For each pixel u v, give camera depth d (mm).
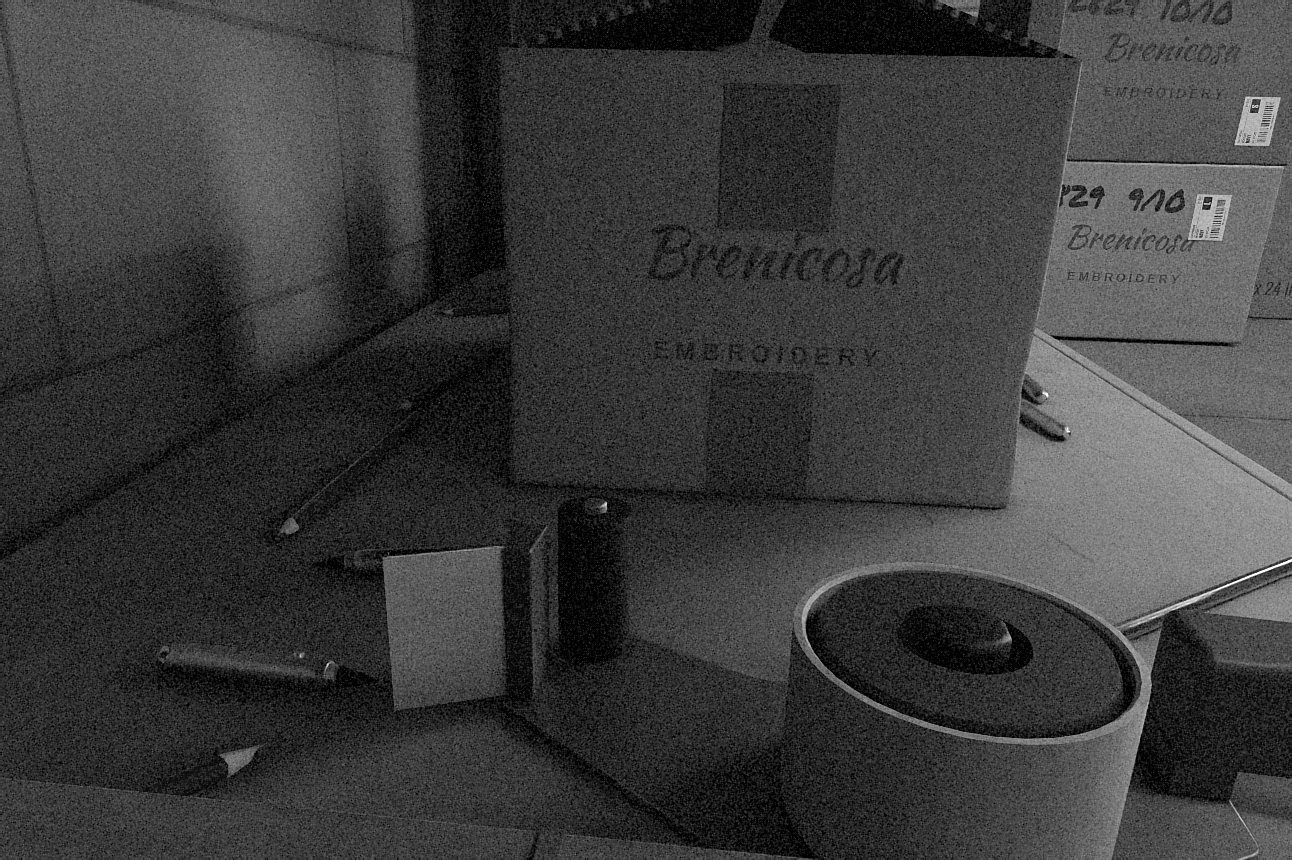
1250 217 1535
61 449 495
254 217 693
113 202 529
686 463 439
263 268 710
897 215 394
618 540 288
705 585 357
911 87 378
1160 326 1604
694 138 390
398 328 792
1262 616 344
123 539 384
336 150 837
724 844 224
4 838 75
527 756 258
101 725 266
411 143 1040
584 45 435
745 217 398
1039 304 405
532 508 425
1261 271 1841
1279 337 1697
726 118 386
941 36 424
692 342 419
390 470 467
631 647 308
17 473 464
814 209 394
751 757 255
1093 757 188
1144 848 226
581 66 386
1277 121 1488
